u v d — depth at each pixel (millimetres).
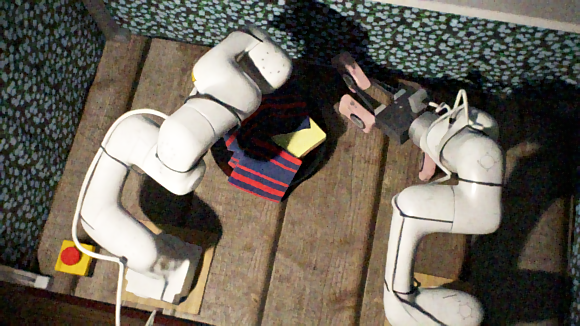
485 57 1271
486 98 1410
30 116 1194
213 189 1355
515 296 1268
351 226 1322
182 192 951
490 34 1182
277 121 1276
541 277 1279
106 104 1426
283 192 1296
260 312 1269
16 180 1183
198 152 883
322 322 1260
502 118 1394
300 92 1315
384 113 1221
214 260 1305
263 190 1291
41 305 2050
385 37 1267
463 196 917
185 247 1230
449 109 1134
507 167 1356
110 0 1350
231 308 1273
